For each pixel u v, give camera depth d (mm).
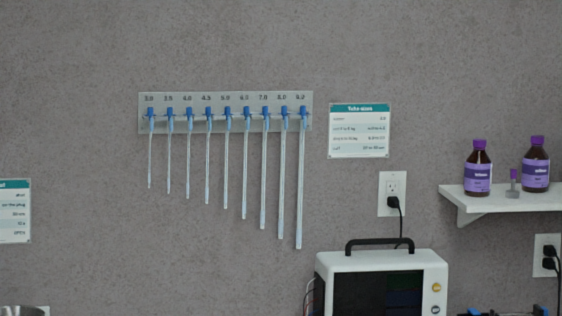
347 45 3871
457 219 4020
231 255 3916
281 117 3830
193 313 3925
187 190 3817
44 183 3780
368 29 3874
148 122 3804
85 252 3835
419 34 3904
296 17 3829
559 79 4007
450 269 4049
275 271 3949
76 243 3826
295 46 3843
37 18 3698
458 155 3991
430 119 3955
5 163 3750
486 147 4002
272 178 3898
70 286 3844
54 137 3763
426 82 3933
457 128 3975
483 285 4077
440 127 3965
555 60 3995
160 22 3761
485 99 3976
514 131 4010
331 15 3847
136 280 3877
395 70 3910
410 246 3892
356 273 3784
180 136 3828
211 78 3815
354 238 3976
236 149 3864
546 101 4012
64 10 3707
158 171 3833
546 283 4114
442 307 3852
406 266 3813
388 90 3916
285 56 3843
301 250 3952
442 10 3904
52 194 3789
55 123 3756
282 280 3958
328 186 3934
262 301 3958
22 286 3819
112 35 3743
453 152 3986
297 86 3865
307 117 3886
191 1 3767
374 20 3873
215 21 3789
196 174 3855
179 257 3888
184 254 3890
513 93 3989
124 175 3817
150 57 3773
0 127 3730
